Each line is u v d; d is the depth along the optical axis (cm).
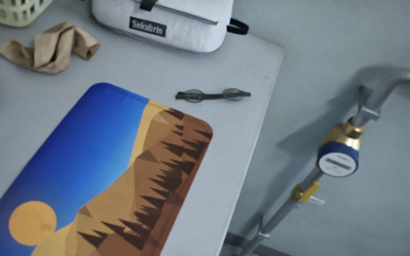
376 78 62.0
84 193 37.7
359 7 53.8
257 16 61.8
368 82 63.2
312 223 102.9
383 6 52.1
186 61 55.5
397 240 95.5
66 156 40.2
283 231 111.6
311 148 80.7
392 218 89.0
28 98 44.6
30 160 38.7
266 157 88.3
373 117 59.8
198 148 44.9
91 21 57.7
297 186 83.9
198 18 49.9
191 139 45.6
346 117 70.9
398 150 72.0
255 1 59.8
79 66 50.2
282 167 89.0
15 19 53.8
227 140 46.9
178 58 55.6
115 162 41.1
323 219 99.6
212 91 52.3
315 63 64.6
